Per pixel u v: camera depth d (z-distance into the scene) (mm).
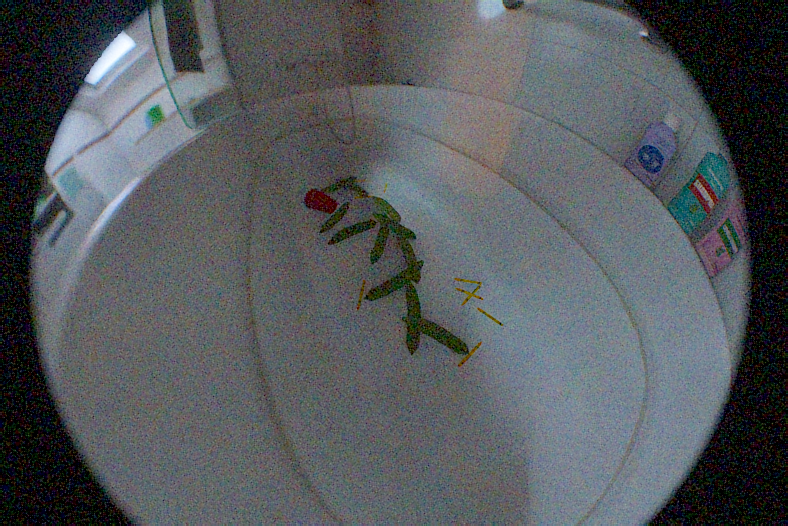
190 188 118
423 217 638
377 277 498
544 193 291
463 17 172
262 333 179
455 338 371
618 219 163
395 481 168
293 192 706
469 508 124
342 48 422
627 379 128
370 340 401
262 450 79
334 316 423
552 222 299
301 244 529
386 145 749
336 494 94
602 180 167
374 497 120
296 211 641
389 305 453
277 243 367
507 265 451
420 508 128
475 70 288
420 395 331
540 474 125
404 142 644
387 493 137
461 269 513
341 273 502
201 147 142
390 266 520
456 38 243
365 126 756
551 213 293
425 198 667
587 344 247
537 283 377
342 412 231
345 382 307
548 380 292
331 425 185
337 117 704
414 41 342
